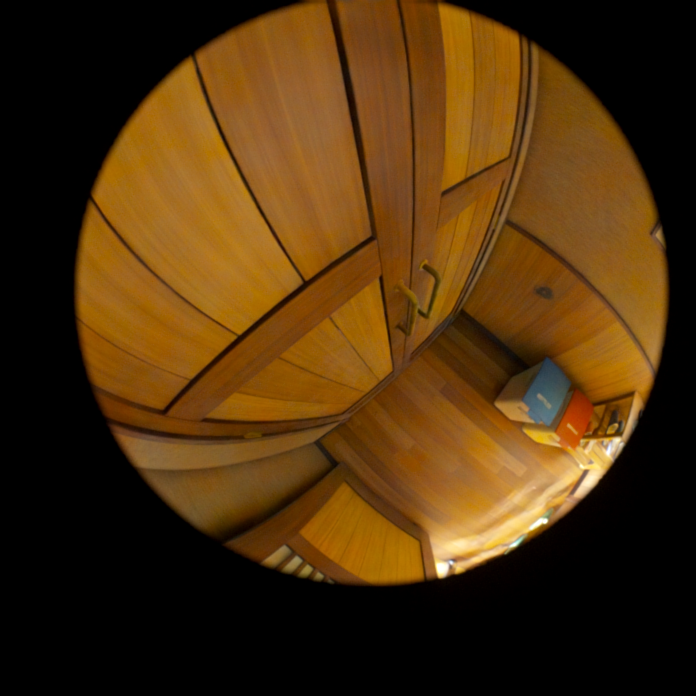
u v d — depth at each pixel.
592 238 0.385
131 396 0.073
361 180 0.161
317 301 0.214
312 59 0.059
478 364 1.246
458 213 0.328
